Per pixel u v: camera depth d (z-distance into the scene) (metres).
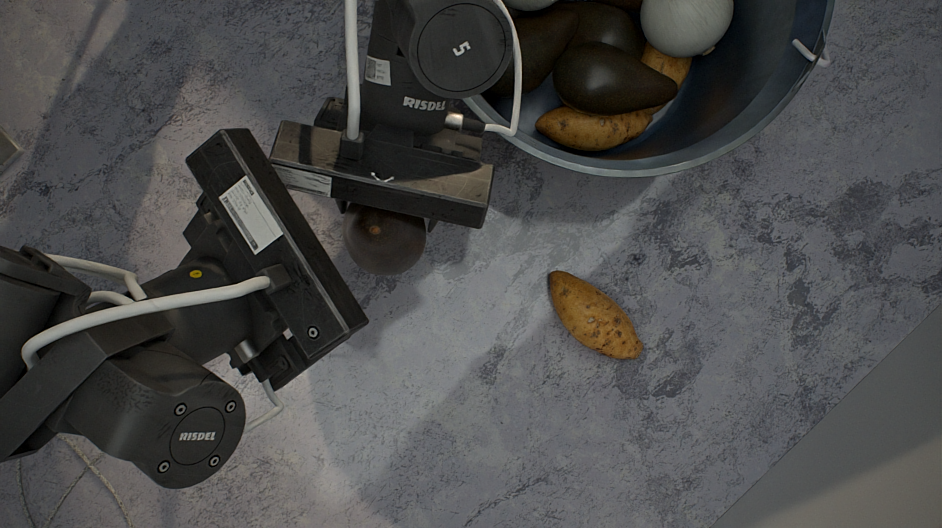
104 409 0.423
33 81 0.931
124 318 0.457
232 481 0.920
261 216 0.470
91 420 0.426
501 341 0.928
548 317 0.930
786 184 0.937
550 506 0.924
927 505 0.665
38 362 0.434
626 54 0.846
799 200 0.937
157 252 0.927
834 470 0.819
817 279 0.934
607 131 0.879
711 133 0.741
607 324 0.883
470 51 0.487
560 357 0.929
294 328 0.474
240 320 0.529
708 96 0.855
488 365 0.927
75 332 0.433
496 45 0.489
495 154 0.934
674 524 0.924
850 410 0.894
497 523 0.922
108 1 0.935
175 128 0.931
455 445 0.924
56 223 0.927
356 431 0.924
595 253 0.932
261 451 0.922
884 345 0.933
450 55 0.485
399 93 0.562
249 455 0.922
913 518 0.665
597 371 0.929
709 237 0.934
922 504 0.671
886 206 0.938
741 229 0.935
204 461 0.456
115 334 0.445
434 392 0.926
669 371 0.929
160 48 0.934
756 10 0.804
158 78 0.933
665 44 0.832
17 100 0.930
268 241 0.471
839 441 0.858
